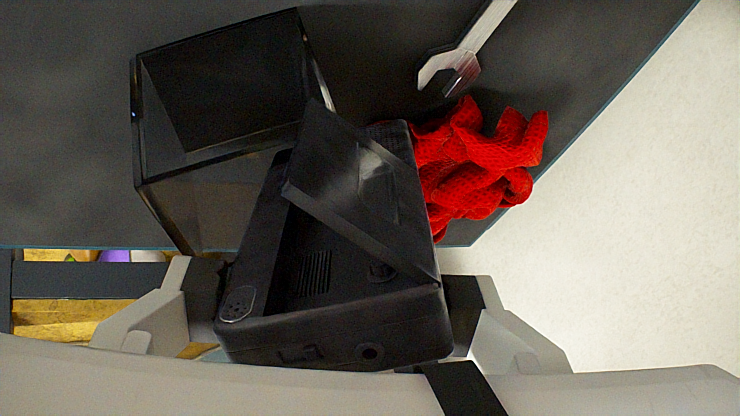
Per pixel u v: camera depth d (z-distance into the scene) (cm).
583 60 32.4
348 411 9.4
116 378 9.3
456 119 30.0
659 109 36.6
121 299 45.6
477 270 54.0
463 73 29.7
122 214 32.1
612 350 39.5
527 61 31.1
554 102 35.3
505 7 26.4
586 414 9.5
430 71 28.8
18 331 42.9
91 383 9.1
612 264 40.2
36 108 23.5
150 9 21.5
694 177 34.0
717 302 31.9
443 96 31.7
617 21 30.0
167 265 49.5
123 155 28.1
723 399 9.7
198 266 14.1
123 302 45.4
